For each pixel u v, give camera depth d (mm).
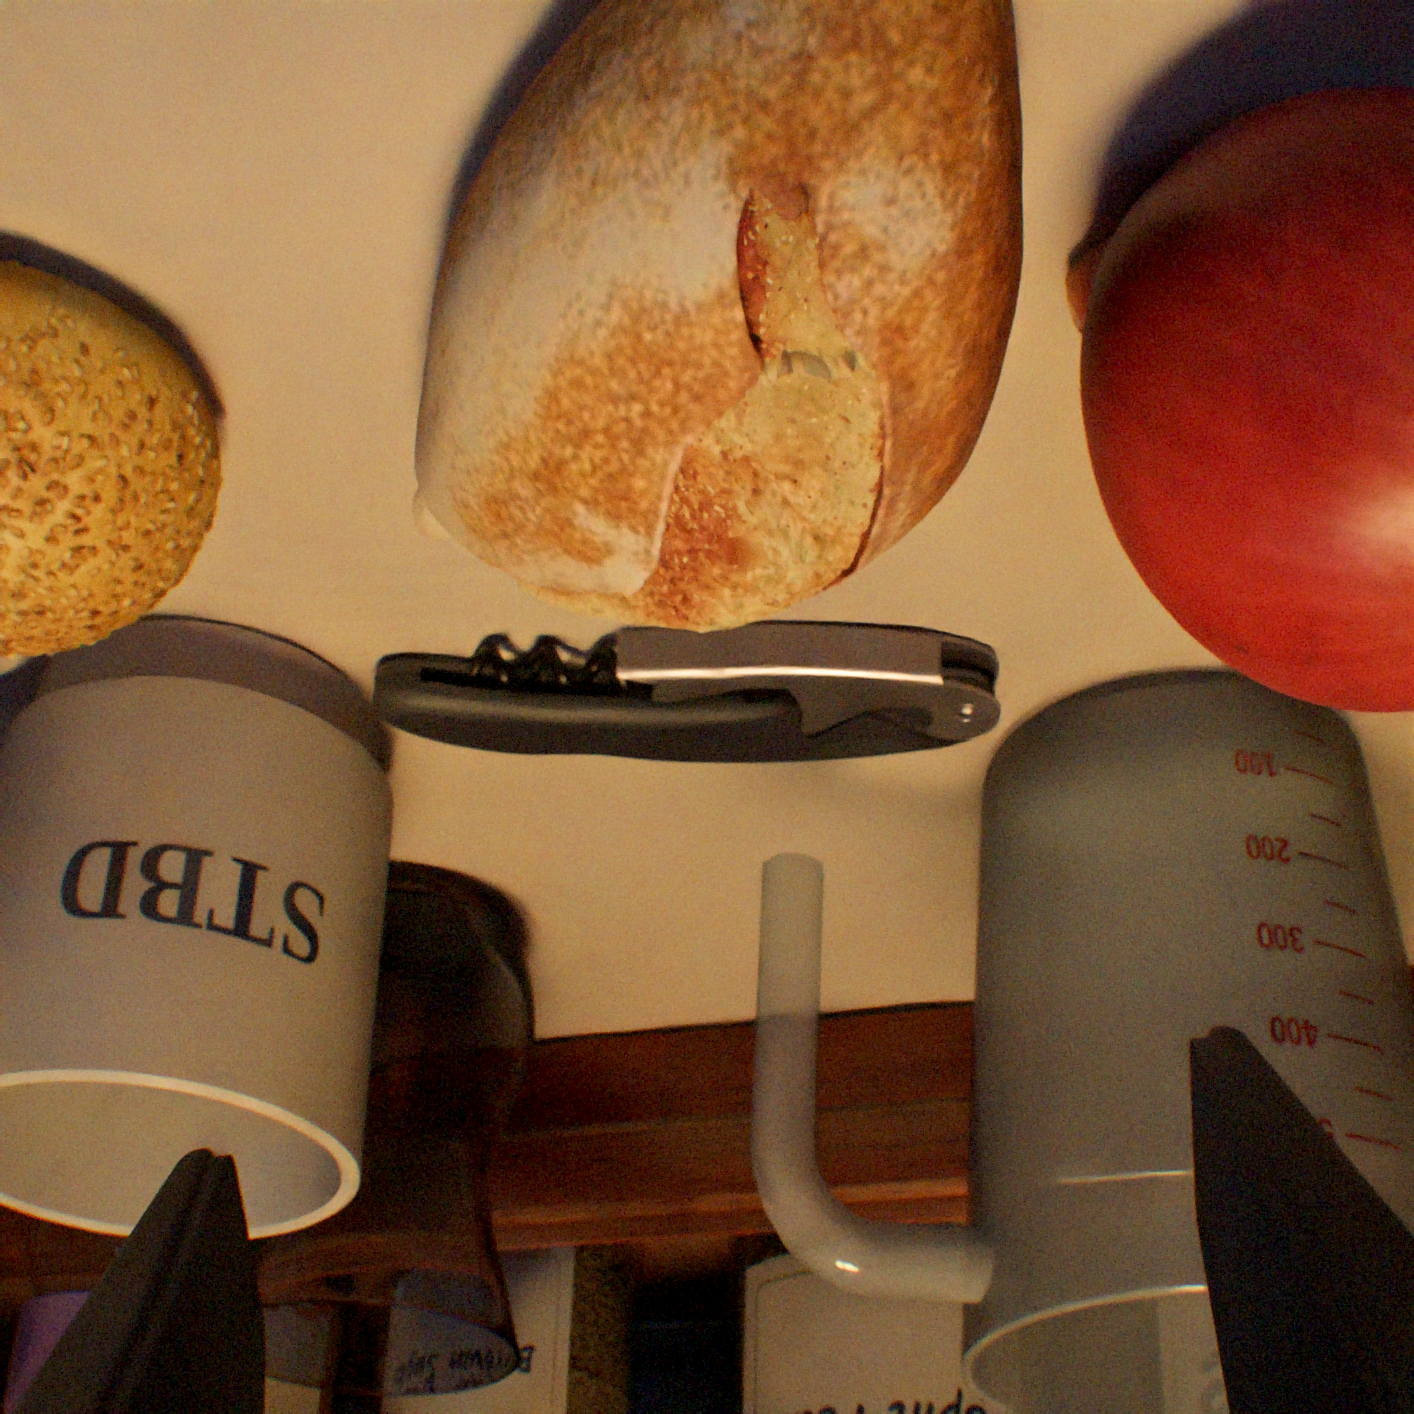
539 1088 534
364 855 389
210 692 377
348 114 288
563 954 500
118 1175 407
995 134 245
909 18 233
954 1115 488
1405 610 245
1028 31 274
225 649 386
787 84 235
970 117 241
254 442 347
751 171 237
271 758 376
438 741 400
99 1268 541
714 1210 496
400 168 296
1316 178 246
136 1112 413
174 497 319
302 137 292
